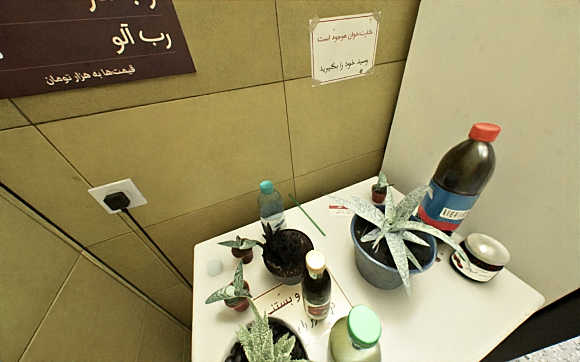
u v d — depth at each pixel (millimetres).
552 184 365
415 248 362
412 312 379
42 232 412
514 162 405
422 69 522
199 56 386
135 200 476
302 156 628
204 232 630
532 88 353
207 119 454
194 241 633
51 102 337
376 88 605
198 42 374
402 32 539
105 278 532
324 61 493
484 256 370
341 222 574
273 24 408
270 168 602
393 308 388
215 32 376
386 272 349
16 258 355
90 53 318
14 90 306
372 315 187
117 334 514
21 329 332
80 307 441
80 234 475
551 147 353
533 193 393
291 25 422
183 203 544
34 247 389
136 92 376
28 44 288
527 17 335
